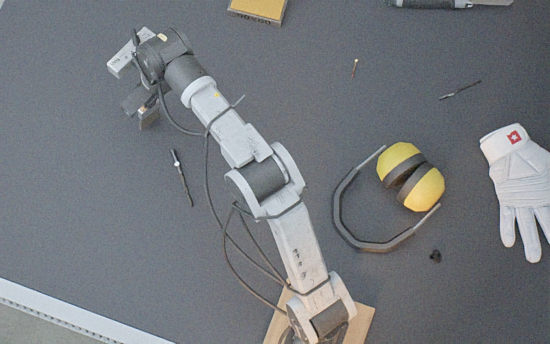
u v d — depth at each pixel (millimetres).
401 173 2586
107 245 2616
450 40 2779
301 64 2759
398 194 2598
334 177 2668
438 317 2561
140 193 2656
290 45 2775
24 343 3395
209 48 2773
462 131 2703
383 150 2689
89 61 2762
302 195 2264
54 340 3398
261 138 2276
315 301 2369
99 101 2729
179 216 2638
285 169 2267
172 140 2698
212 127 2298
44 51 2771
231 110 2306
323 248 2613
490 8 2806
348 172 2642
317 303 2374
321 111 2720
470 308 2567
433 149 2689
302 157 2684
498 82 2743
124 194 2655
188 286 2585
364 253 2609
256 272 2596
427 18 2798
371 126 2708
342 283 2393
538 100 2728
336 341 2513
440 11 2804
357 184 2662
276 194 2273
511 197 2618
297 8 2807
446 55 2766
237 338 2547
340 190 2629
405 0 2786
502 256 2605
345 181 2632
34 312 2596
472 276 2591
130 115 2491
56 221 2635
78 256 2608
